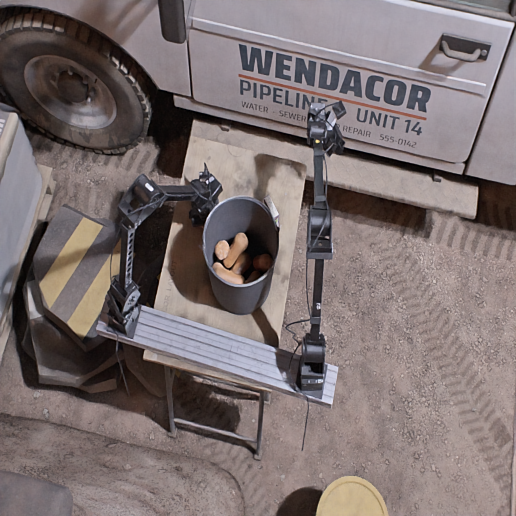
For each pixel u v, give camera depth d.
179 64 3.856
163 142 4.635
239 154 3.689
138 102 4.157
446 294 4.370
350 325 4.303
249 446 4.085
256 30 3.565
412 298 4.359
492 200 4.557
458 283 4.392
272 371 3.321
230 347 3.350
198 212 3.419
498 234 4.489
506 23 3.250
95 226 4.118
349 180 4.118
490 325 4.319
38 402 4.138
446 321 4.321
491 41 3.323
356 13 3.365
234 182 3.643
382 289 4.373
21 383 4.168
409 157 4.004
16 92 4.315
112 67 3.995
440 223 4.504
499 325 4.320
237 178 3.649
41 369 3.980
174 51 3.796
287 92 3.823
